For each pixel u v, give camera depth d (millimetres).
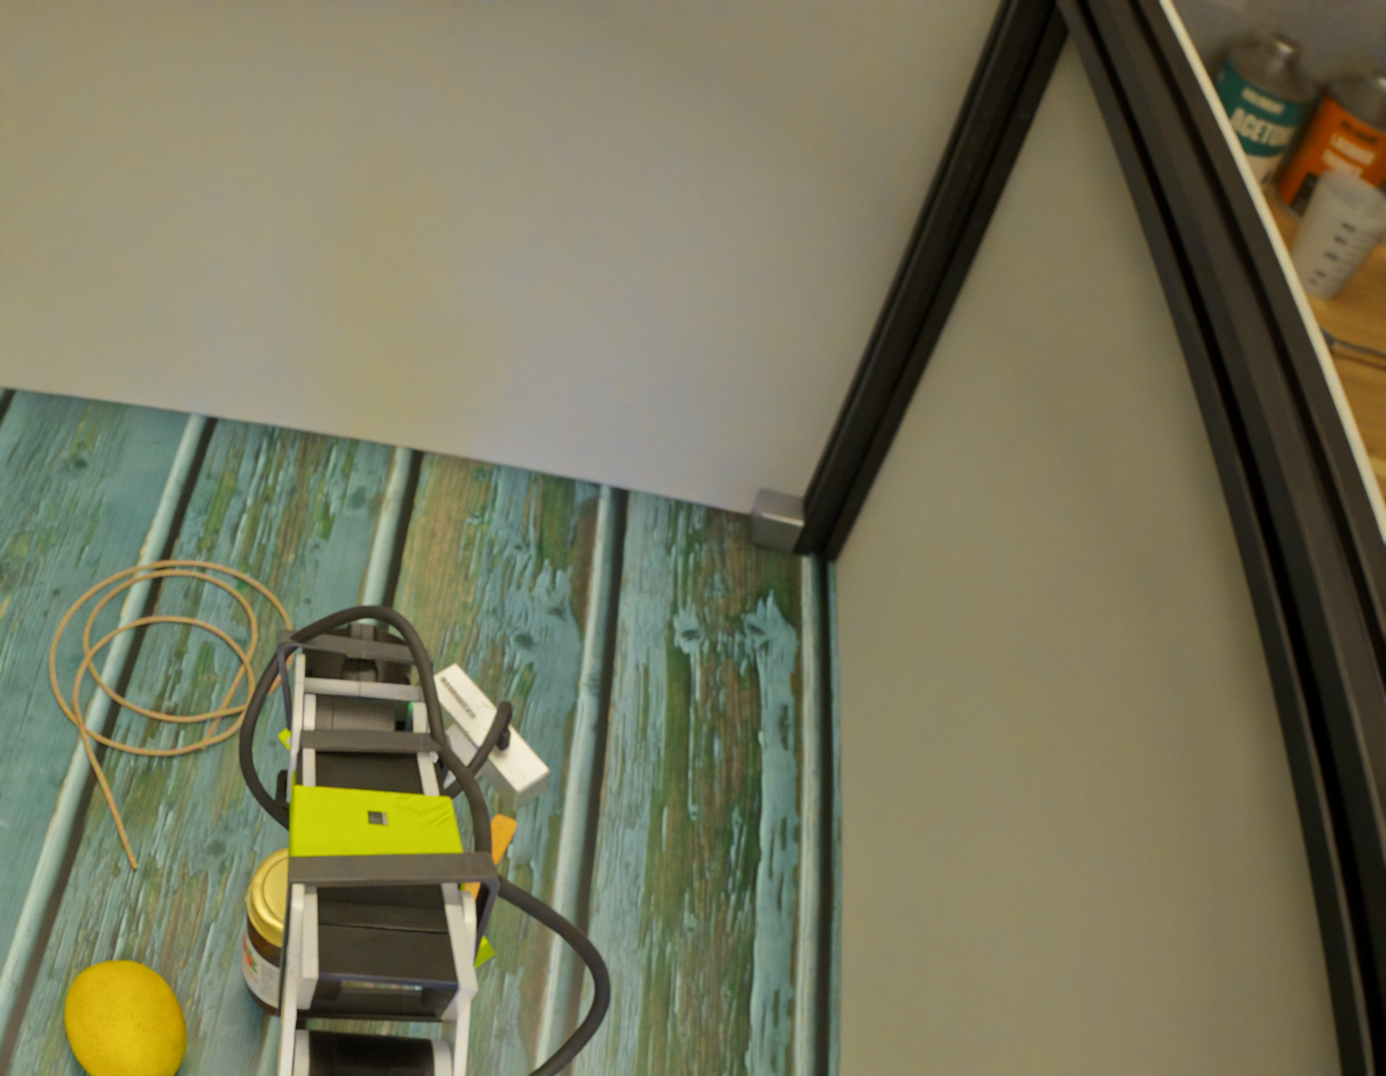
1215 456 528
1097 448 729
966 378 957
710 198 1023
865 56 892
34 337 1298
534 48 958
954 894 858
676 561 1246
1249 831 537
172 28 1009
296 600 1224
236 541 1256
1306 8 1286
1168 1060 574
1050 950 711
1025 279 857
